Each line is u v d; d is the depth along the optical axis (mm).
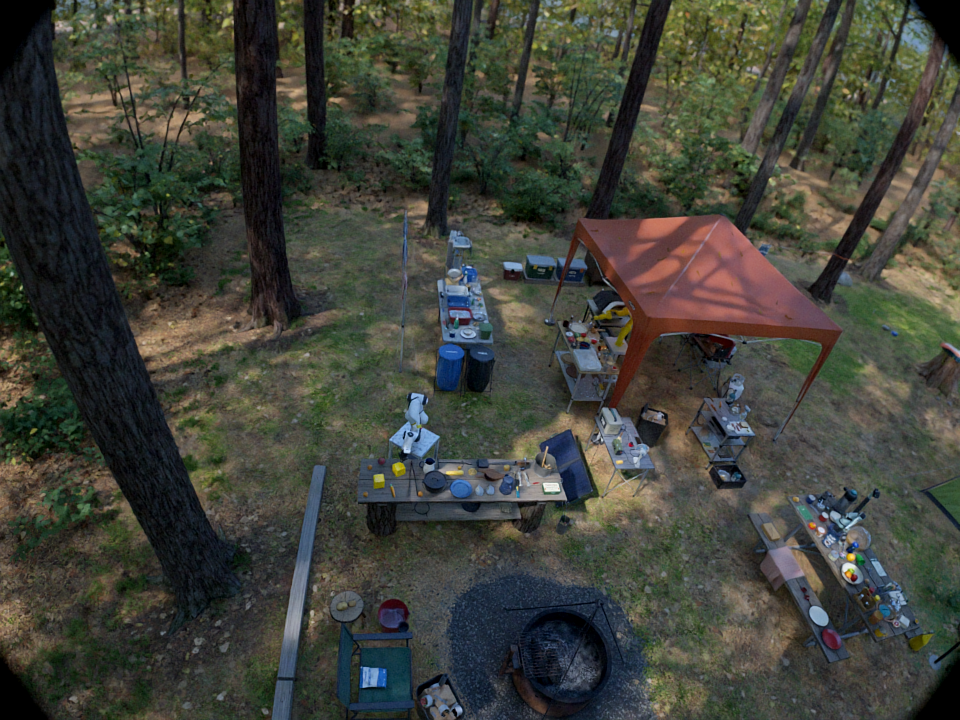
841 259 11671
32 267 2088
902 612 4411
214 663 3989
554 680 4069
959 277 15499
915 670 4573
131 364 2777
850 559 4850
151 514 3435
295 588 4594
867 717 4168
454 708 3687
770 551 5261
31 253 2048
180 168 11621
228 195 11457
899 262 16495
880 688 4424
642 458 5933
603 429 6208
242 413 6395
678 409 7786
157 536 3611
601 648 4298
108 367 2616
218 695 3788
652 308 5829
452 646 4470
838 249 11686
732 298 6201
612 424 6064
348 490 5696
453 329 7367
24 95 1672
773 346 9900
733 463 6793
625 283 6334
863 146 20106
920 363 10244
